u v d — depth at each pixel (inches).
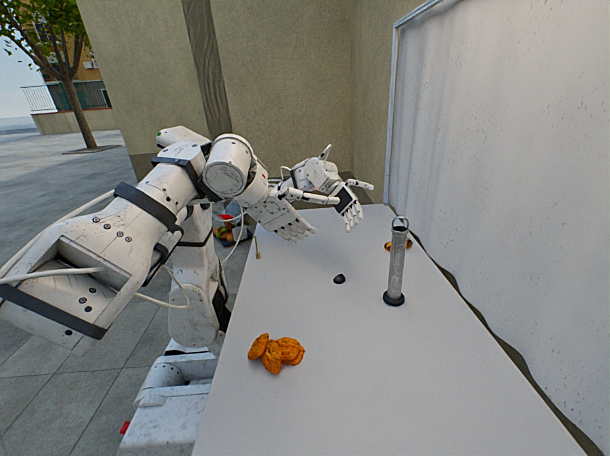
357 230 54.24
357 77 94.14
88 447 50.39
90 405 57.43
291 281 41.30
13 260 13.14
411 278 39.92
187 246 32.72
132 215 15.81
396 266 33.03
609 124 18.10
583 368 20.86
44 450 50.46
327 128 112.43
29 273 13.36
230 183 20.12
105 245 14.43
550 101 21.60
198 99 185.27
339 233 53.66
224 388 26.99
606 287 18.76
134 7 162.91
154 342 71.18
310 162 38.06
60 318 13.41
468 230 34.59
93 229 14.38
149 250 15.94
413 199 50.33
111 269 14.49
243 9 94.64
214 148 20.52
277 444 22.39
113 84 179.77
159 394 42.59
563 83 20.40
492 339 29.78
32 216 162.51
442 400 24.52
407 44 47.71
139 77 178.55
